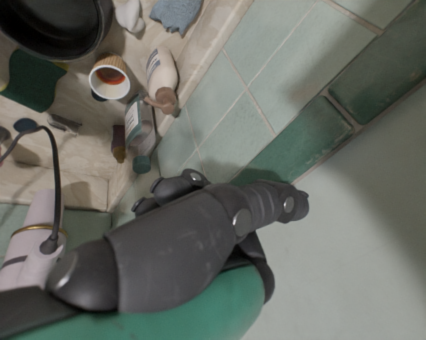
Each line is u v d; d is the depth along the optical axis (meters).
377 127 0.167
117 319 0.064
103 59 0.384
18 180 0.509
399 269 0.140
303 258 0.187
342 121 0.176
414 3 0.156
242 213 0.102
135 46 0.414
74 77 0.427
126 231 0.080
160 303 0.071
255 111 0.260
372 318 0.144
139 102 0.446
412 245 0.138
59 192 0.261
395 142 0.156
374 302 0.145
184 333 0.072
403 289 0.136
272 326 0.195
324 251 0.176
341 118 0.177
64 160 0.565
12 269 0.350
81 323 0.060
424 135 0.145
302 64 0.223
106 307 0.066
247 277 0.100
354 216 0.165
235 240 0.100
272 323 0.196
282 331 0.187
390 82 0.156
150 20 0.390
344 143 0.178
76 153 0.559
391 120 0.161
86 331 0.059
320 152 0.184
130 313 0.067
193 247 0.081
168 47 0.430
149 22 0.392
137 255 0.073
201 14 0.403
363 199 0.163
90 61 0.414
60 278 0.067
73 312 0.061
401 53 0.155
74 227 0.528
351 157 0.176
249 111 0.268
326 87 0.199
